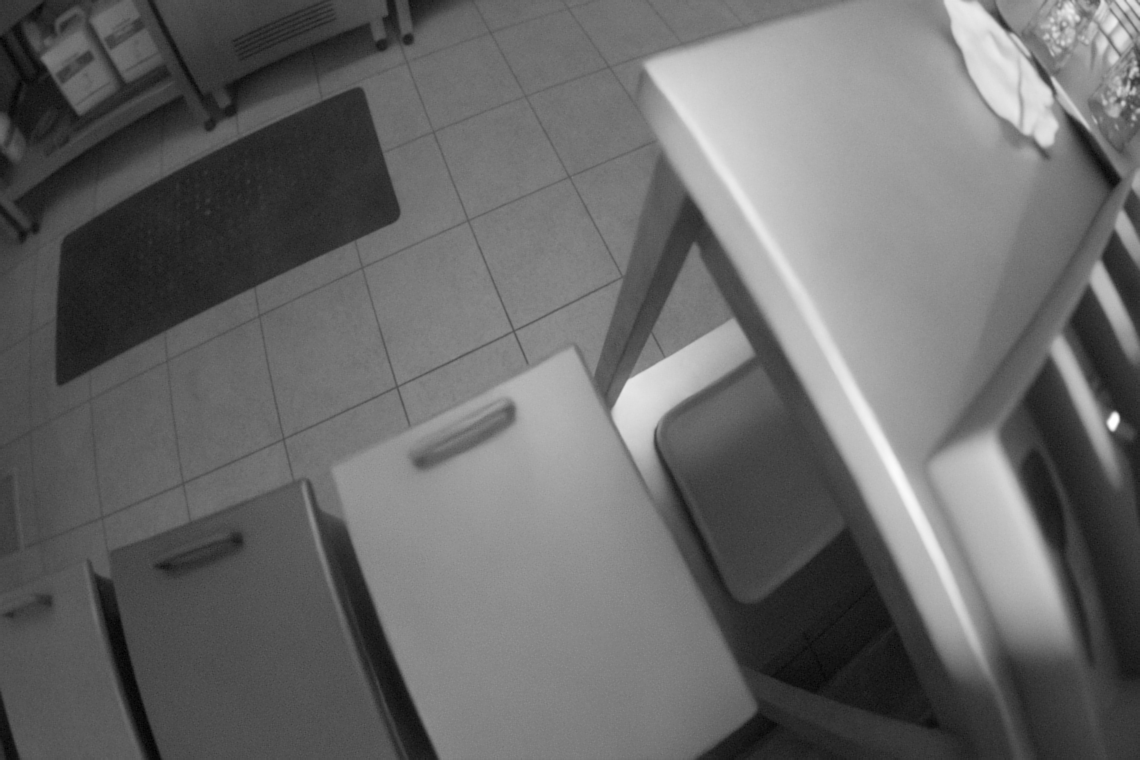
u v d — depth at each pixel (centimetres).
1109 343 22.8
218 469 99.7
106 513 89.8
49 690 27.2
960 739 24.2
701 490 85.1
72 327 109.2
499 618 40.1
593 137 148.2
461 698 36.6
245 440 103.6
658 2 180.1
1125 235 25.6
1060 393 20.8
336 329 117.8
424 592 40.7
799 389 38.1
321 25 138.2
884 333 25.8
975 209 30.5
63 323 109.5
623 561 42.9
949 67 37.8
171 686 32.5
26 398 98.0
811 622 75.3
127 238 123.9
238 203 131.3
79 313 111.4
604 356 74.3
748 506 83.8
